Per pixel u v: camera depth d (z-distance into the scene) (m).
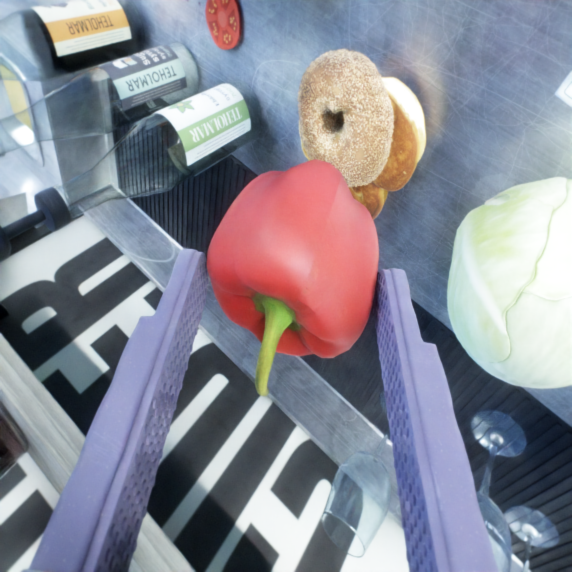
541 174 0.376
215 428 0.648
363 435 0.692
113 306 0.731
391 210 0.490
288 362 0.740
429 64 0.392
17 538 0.504
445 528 0.102
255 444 0.650
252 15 0.488
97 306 0.723
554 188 0.302
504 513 0.597
